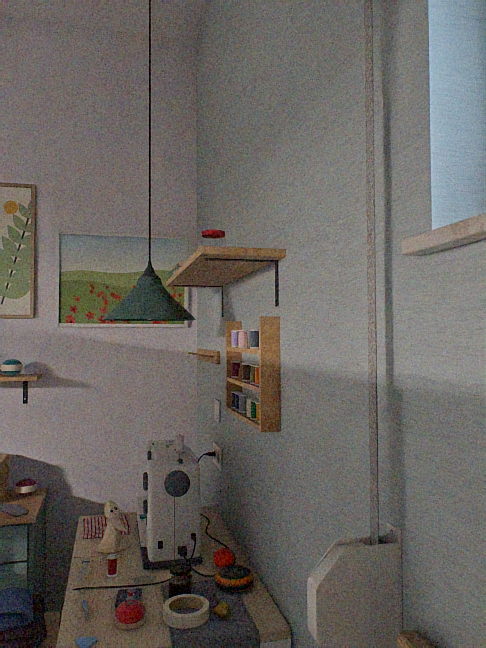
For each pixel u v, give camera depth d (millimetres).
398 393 755
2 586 1931
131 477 2444
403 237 743
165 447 1750
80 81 2443
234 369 1615
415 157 714
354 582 727
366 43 780
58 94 2419
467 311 609
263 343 1275
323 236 1024
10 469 2326
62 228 2406
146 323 2472
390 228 778
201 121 2424
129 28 2469
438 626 662
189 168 2549
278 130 1302
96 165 2449
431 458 677
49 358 2377
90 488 2401
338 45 958
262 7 1443
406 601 734
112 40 2482
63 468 2377
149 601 1312
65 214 2411
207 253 1199
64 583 2363
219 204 2014
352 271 900
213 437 2123
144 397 2468
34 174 2385
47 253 2388
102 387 2426
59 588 2358
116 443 2433
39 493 2266
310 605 733
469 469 605
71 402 2393
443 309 653
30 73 2393
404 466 739
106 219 2452
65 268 2396
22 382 2347
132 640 1143
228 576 1353
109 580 1427
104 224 2449
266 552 1395
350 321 907
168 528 1501
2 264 2335
